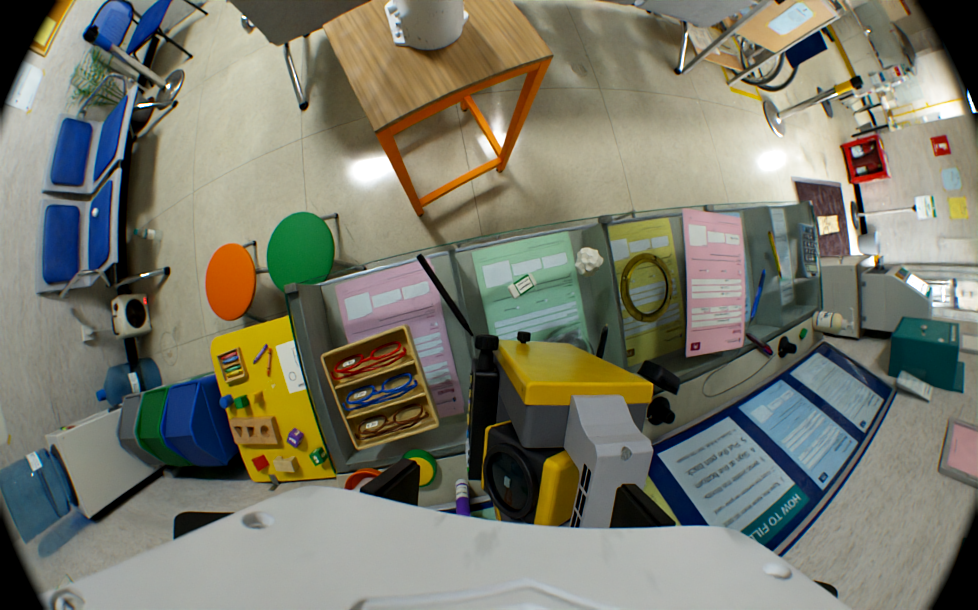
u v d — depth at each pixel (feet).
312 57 3.880
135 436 1.967
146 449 2.063
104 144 2.057
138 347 3.790
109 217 2.297
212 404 2.526
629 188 4.638
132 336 3.389
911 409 0.755
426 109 1.867
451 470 1.739
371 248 4.293
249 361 2.656
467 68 1.795
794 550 0.802
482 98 4.287
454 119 4.272
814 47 2.318
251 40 3.623
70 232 1.776
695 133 4.718
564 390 0.744
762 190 5.003
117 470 1.781
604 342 1.739
